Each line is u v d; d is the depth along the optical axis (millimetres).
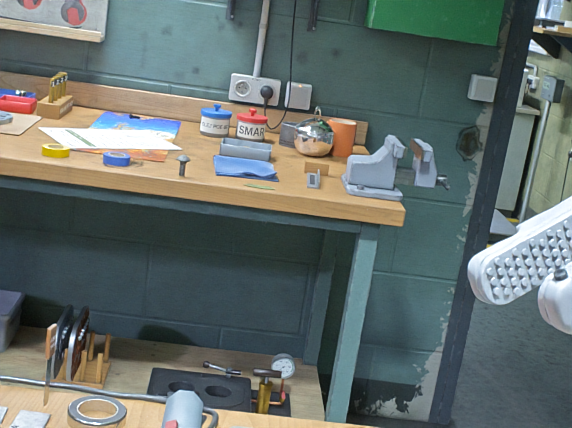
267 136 2566
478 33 2458
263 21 2550
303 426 1027
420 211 2742
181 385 2429
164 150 2165
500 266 330
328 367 2867
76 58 2579
